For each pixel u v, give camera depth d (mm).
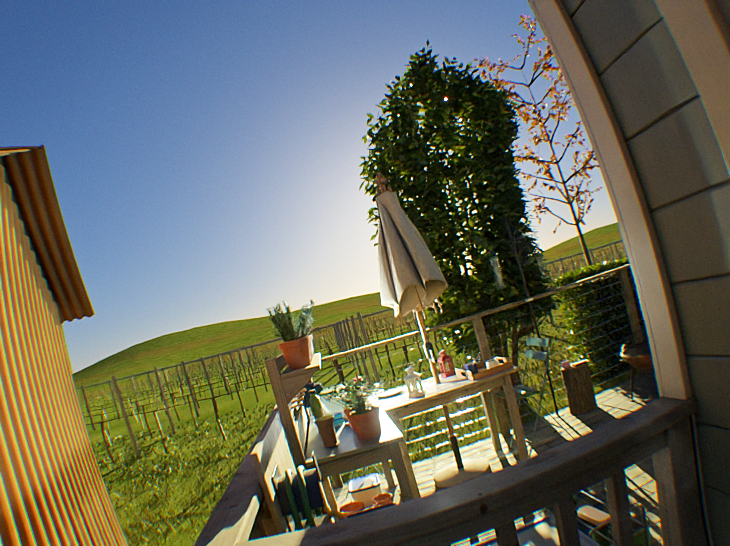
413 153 4863
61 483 1879
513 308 4830
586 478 736
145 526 3601
